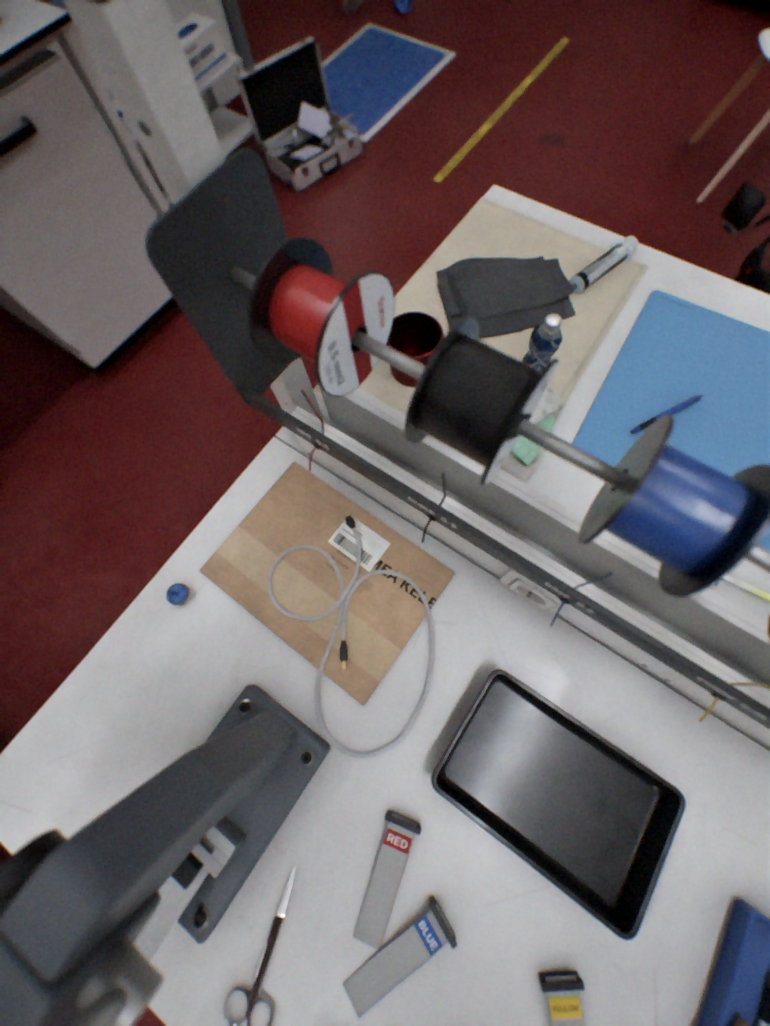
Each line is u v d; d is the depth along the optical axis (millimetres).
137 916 271
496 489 516
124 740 517
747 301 714
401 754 502
